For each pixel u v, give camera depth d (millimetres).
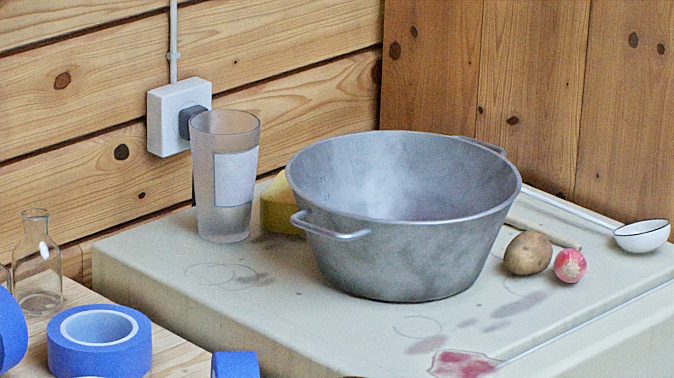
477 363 2111
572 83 2460
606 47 2398
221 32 2504
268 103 2612
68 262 2470
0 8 2191
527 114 2536
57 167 2400
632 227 2391
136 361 2169
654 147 2391
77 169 2423
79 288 2382
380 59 2734
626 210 2459
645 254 2362
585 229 2425
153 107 2450
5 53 2300
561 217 2457
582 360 2144
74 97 2376
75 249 2475
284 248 2370
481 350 2140
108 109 2421
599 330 2192
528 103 2528
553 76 2480
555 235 2379
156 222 2435
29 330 2285
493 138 2596
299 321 2200
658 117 2371
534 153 2549
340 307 2231
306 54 2627
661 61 2339
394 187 2391
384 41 2694
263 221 2411
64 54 2340
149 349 2189
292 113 2652
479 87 2586
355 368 2103
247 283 2285
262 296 2255
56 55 2332
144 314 2342
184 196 2569
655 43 2337
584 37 2420
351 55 2708
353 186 2380
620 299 2274
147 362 2190
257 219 2444
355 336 2169
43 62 2322
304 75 2645
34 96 2332
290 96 2637
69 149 2407
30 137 2352
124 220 2511
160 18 2428
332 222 2187
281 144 2660
